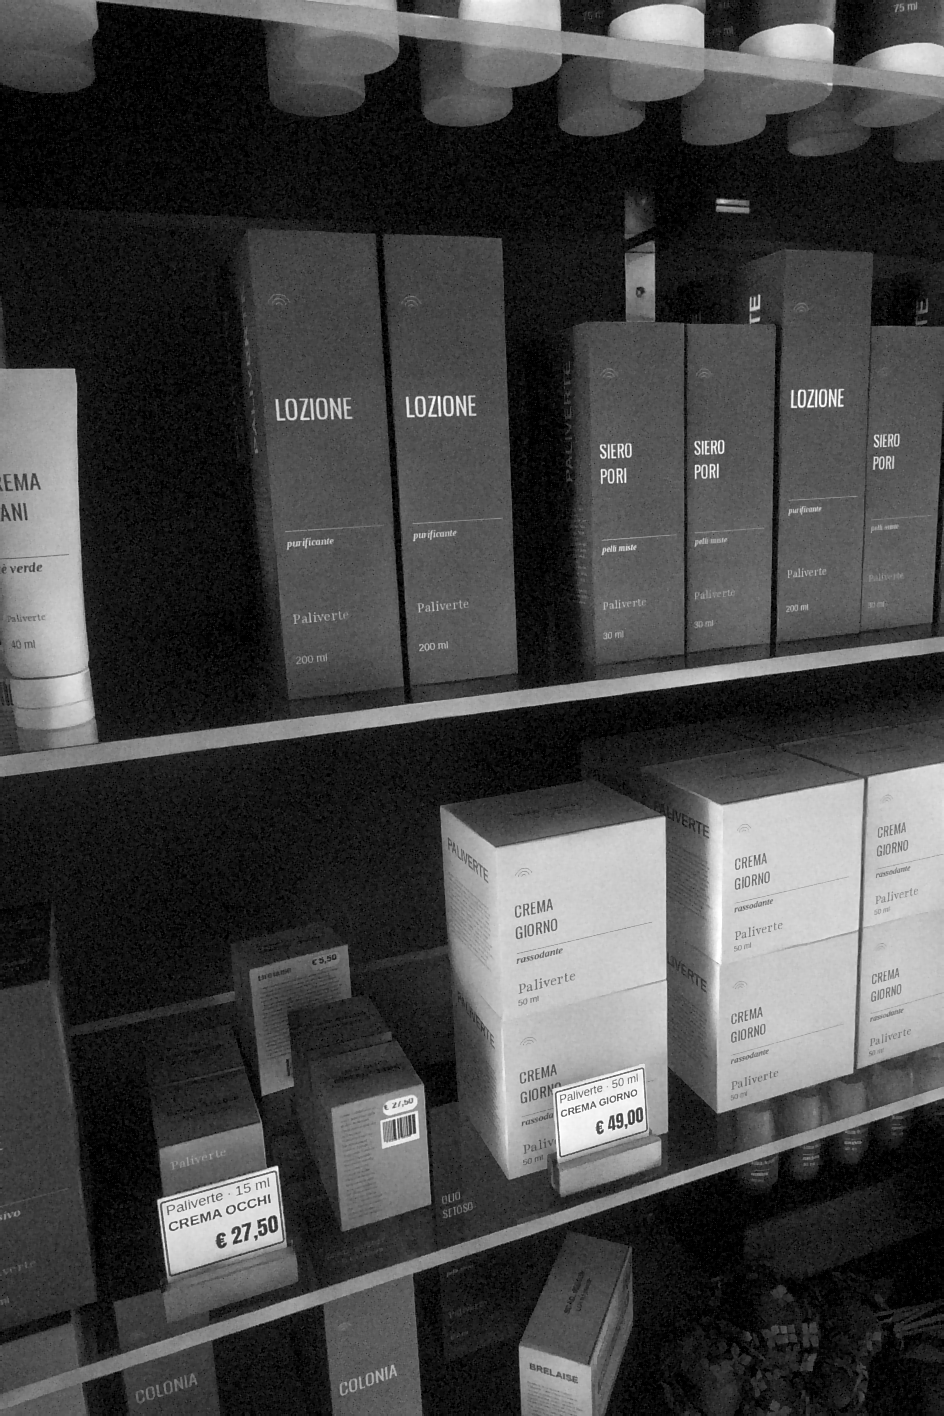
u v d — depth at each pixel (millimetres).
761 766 569
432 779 731
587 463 448
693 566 477
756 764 573
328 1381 553
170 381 619
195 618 650
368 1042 515
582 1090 492
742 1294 661
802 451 486
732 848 514
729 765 574
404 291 405
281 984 572
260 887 699
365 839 721
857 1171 773
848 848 543
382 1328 555
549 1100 500
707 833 521
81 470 610
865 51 474
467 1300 694
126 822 658
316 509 409
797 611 502
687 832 539
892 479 512
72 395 381
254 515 441
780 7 435
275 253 386
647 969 508
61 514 382
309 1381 632
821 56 441
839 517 500
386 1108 468
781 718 674
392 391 411
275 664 436
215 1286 428
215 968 698
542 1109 500
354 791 711
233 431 467
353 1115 462
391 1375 563
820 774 550
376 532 419
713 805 513
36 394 376
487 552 438
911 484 517
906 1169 773
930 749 587
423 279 407
